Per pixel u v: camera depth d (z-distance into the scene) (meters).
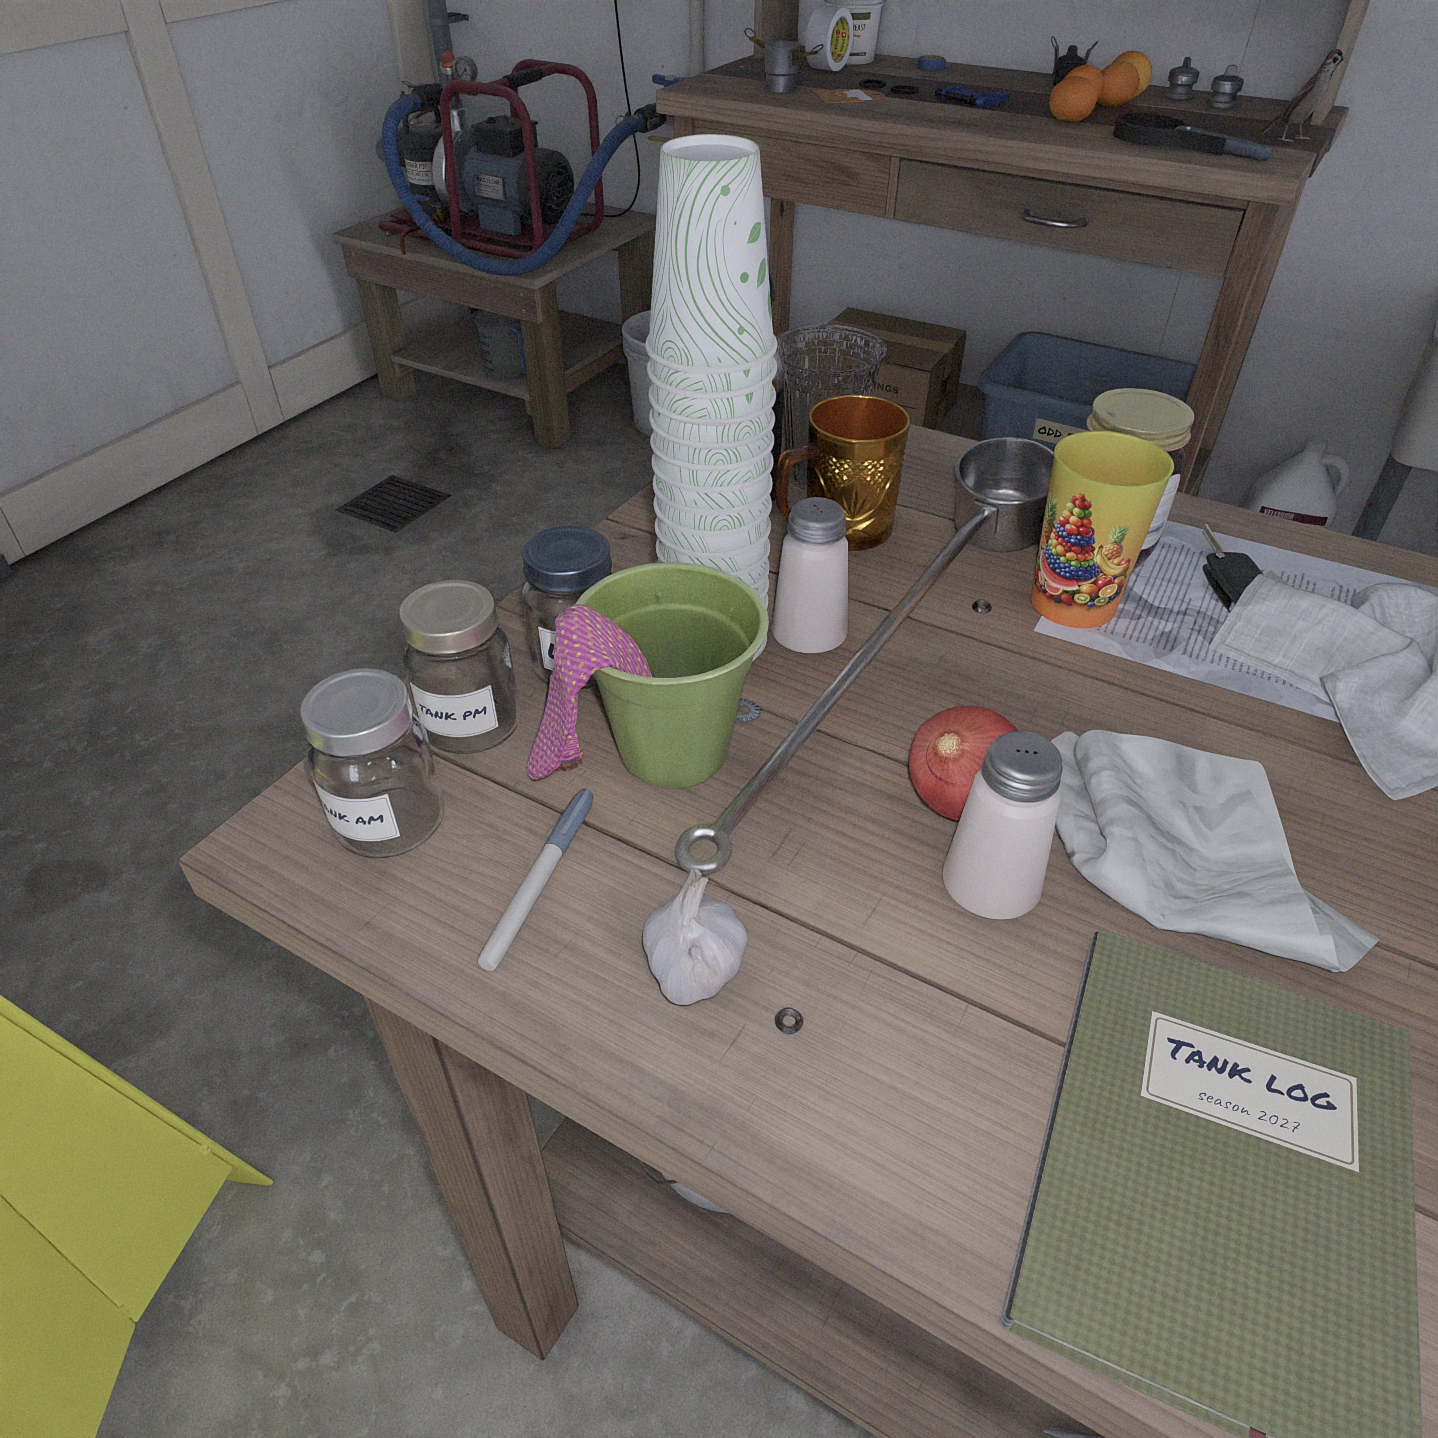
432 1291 1.259
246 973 1.589
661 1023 0.553
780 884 0.621
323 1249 1.294
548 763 0.634
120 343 2.437
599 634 0.615
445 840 0.646
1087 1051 0.523
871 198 2.007
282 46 2.529
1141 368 2.281
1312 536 0.897
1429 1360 0.436
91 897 1.695
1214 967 0.559
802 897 0.614
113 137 2.270
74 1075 0.993
